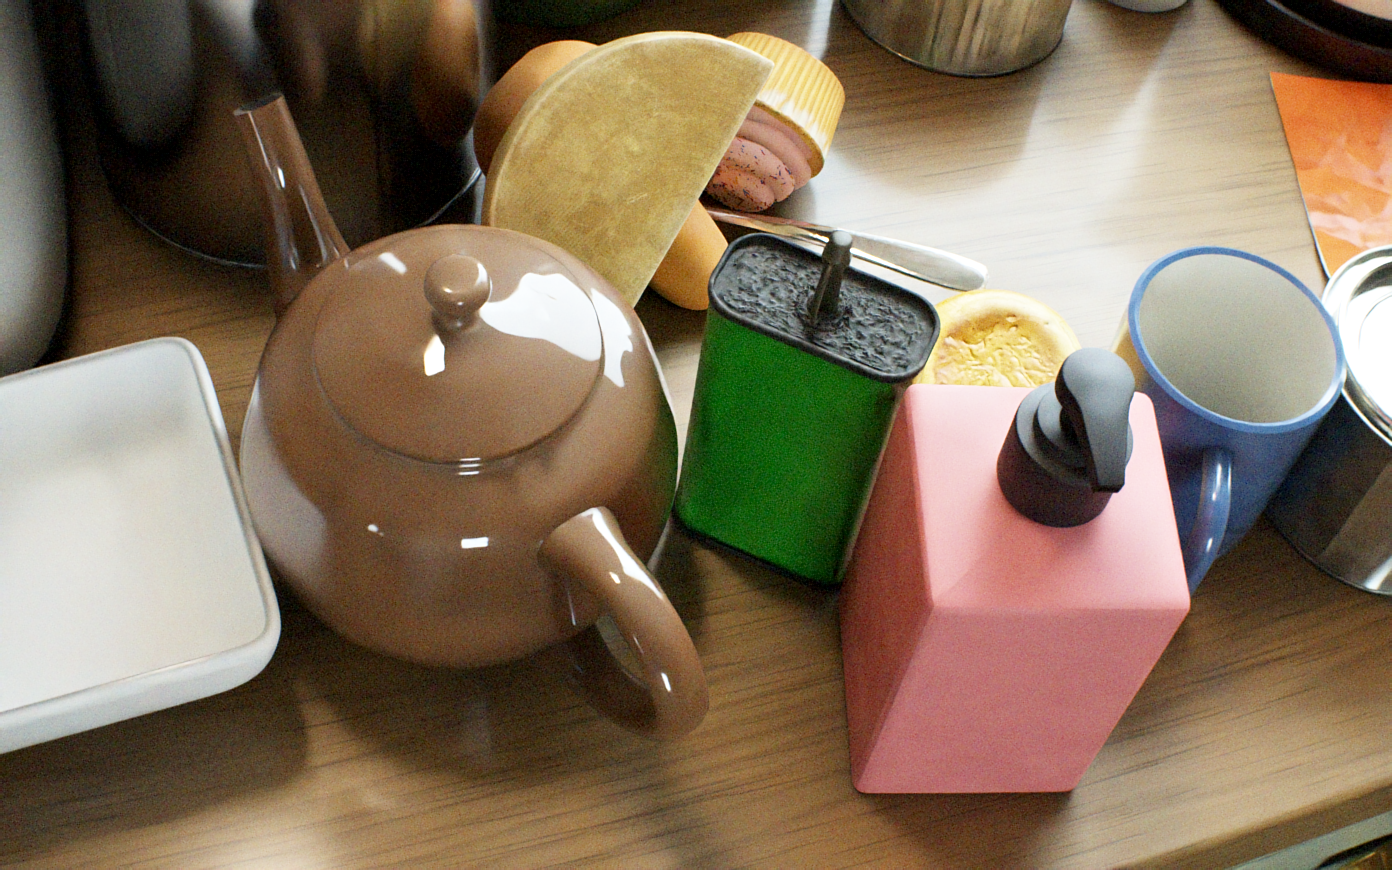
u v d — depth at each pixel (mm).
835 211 758
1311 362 642
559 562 541
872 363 560
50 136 672
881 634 574
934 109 798
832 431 585
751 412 595
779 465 611
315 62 628
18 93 600
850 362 556
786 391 580
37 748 591
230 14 604
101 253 710
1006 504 525
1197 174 793
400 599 548
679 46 661
